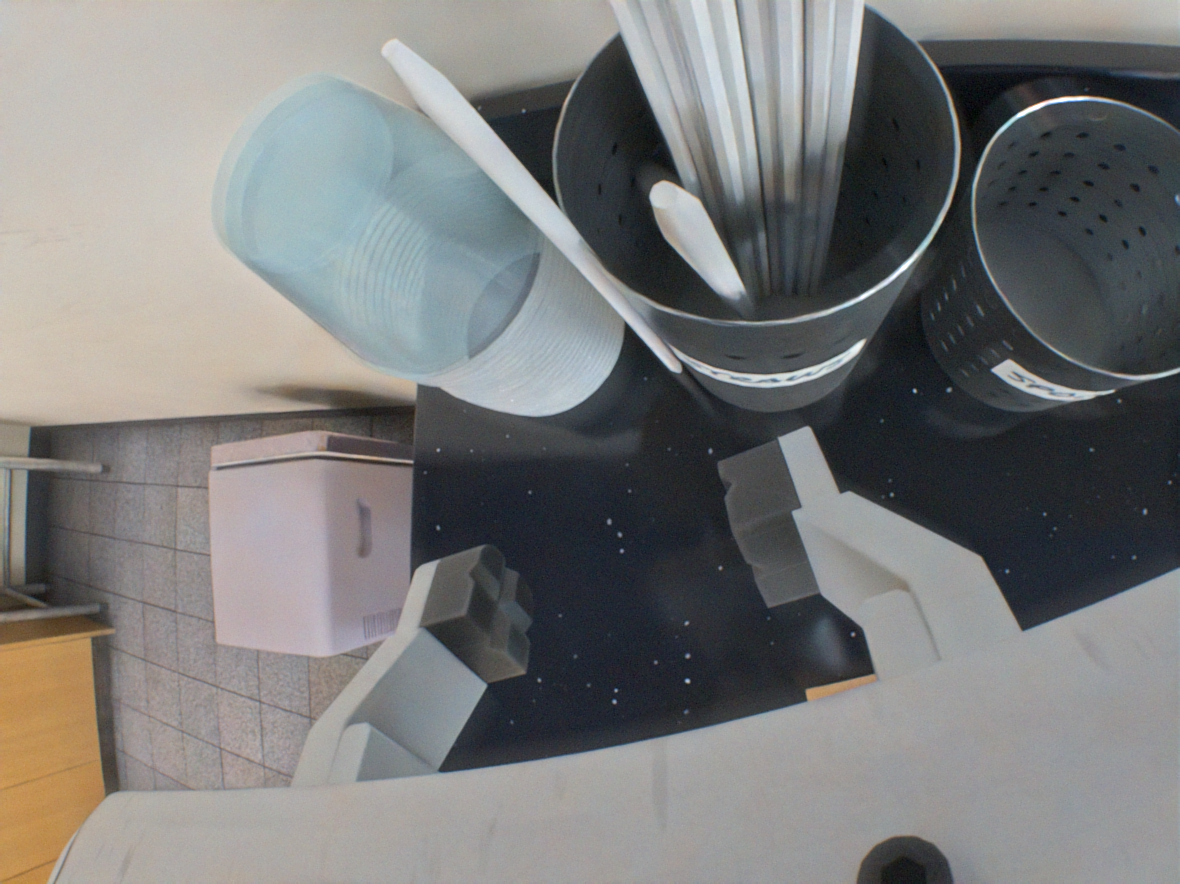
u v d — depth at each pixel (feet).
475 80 0.785
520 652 0.322
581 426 1.012
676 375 0.964
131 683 5.792
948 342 0.736
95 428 6.306
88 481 6.296
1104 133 0.528
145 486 5.820
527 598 0.352
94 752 5.454
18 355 2.414
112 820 0.242
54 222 1.105
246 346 2.428
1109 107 0.488
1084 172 0.606
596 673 0.973
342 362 2.787
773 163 0.547
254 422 5.238
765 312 0.910
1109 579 0.714
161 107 0.770
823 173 0.537
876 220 0.665
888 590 0.199
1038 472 0.765
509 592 0.339
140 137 0.841
